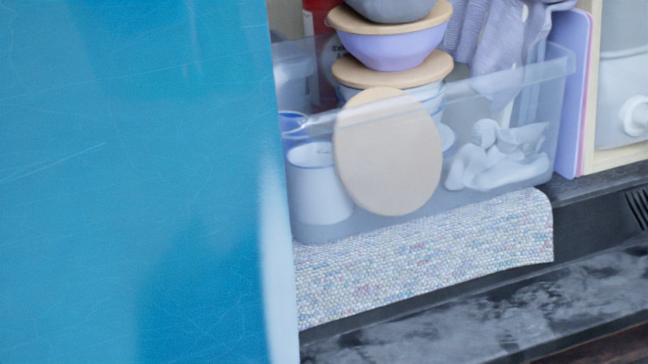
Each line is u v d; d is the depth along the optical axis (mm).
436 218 1172
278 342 794
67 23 633
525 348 1076
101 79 655
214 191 715
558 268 1218
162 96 670
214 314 758
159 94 669
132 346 746
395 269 1120
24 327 702
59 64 640
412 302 1147
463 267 1154
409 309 1146
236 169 715
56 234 684
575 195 1220
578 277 1196
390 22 1151
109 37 643
